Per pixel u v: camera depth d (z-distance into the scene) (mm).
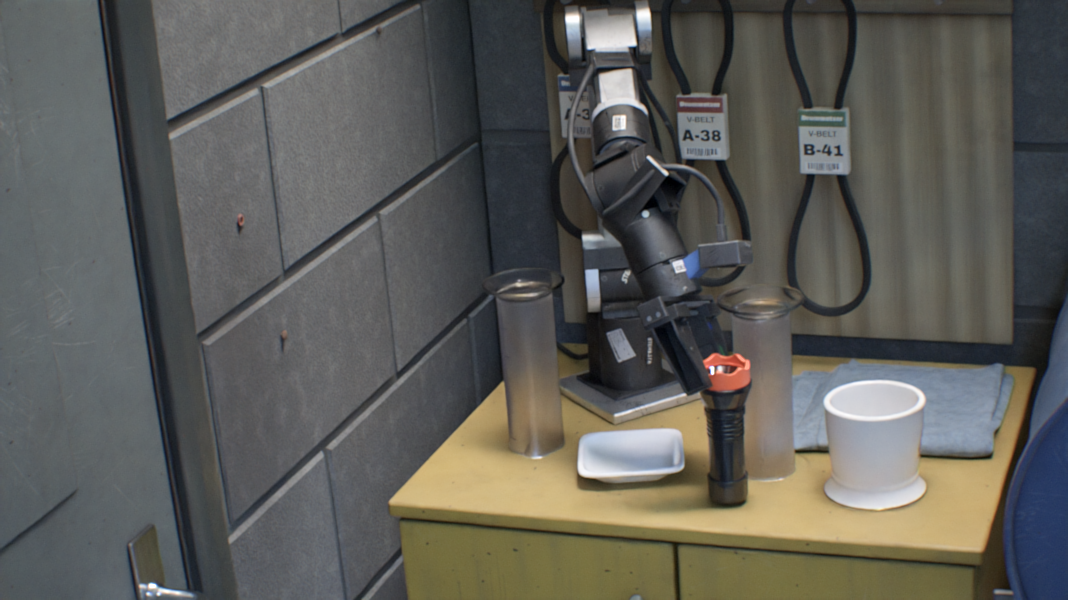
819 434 2014
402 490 2008
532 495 1972
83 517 1569
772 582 1865
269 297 1867
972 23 2086
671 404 2157
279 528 1903
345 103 2000
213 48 1737
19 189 1460
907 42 2119
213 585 1752
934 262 2197
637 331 2153
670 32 2157
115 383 1609
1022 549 1641
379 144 2084
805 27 2154
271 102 1847
